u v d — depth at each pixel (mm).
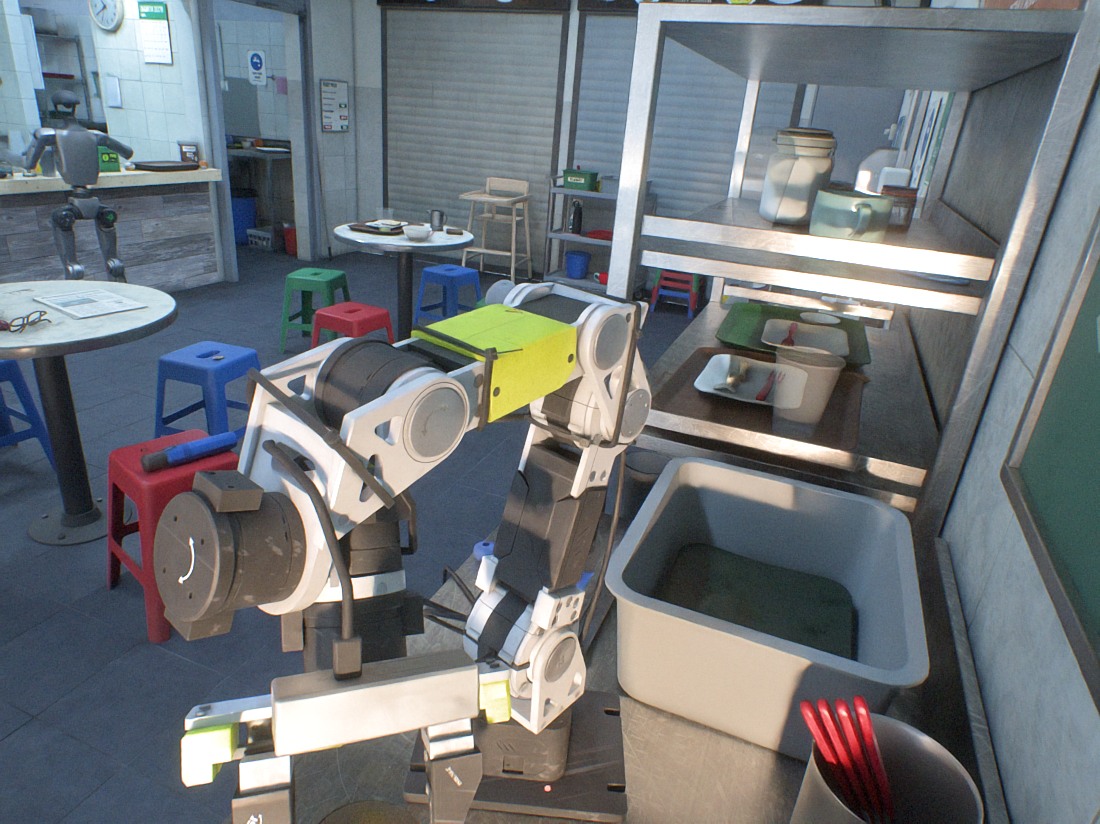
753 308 1728
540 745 564
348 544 360
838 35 796
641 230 907
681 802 581
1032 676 511
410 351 404
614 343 455
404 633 375
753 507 862
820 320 1659
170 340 4166
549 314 455
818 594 815
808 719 465
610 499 2808
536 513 524
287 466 324
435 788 357
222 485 310
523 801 560
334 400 359
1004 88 1135
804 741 613
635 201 877
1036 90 916
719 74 5247
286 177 7091
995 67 986
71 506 2332
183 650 1888
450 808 361
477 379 382
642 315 475
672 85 5402
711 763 618
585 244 6095
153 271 4945
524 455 533
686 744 635
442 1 5813
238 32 6752
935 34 734
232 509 311
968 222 1114
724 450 983
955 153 1512
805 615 785
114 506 2026
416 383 338
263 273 5869
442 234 3862
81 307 2135
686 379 1227
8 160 3836
